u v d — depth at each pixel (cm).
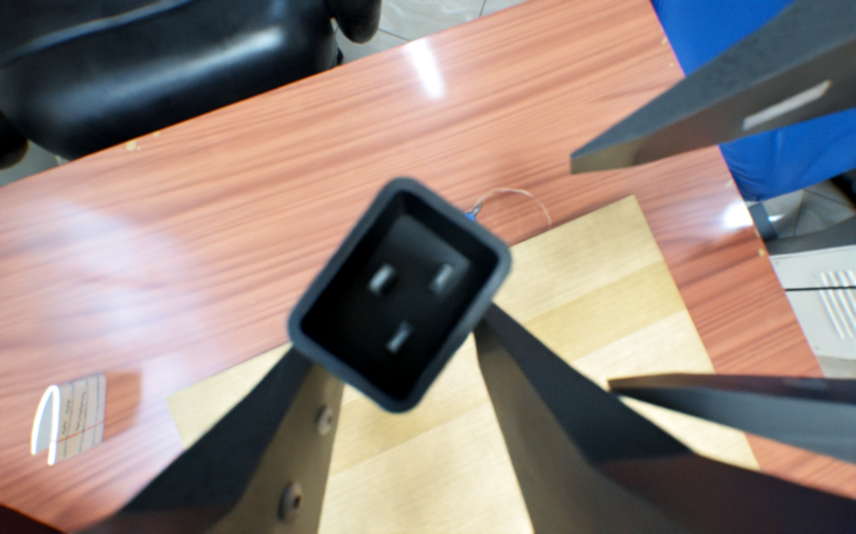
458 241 6.6
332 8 58.8
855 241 65.9
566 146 30.6
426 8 109.6
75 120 49.0
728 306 30.8
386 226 6.6
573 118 30.9
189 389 26.4
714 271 30.9
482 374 9.2
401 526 27.0
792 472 30.2
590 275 29.5
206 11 49.7
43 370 26.2
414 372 6.6
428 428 27.6
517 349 7.2
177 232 27.6
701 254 30.9
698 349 29.8
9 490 25.4
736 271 31.1
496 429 28.0
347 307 7.1
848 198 116.8
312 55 54.9
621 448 5.0
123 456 26.2
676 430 29.2
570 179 30.5
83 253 26.9
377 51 107.4
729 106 6.8
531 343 7.3
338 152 29.0
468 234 5.7
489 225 29.6
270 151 28.6
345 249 5.4
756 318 30.9
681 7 59.9
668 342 29.7
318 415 7.4
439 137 29.8
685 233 31.0
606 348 29.2
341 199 28.8
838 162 59.6
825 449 5.6
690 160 31.5
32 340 26.2
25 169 78.6
